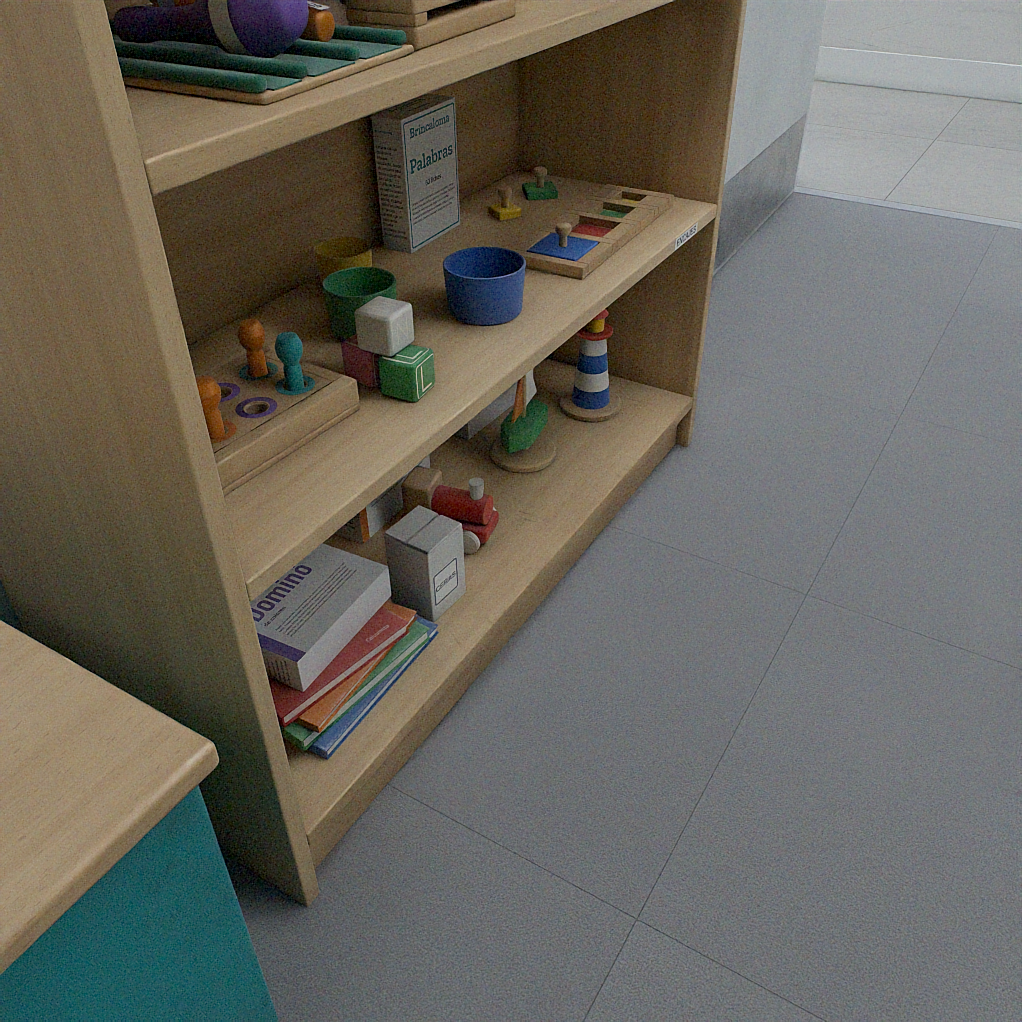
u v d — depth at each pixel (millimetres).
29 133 470
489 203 1229
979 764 963
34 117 461
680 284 1304
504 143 1291
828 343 1716
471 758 978
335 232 1049
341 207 1045
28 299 553
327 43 615
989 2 2962
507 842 898
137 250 475
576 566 1223
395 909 845
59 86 440
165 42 665
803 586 1186
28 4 422
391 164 1040
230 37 584
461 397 826
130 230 469
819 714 1019
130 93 574
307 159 977
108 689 490
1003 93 3059
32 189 494
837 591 1177
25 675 499
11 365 607
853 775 955
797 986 785
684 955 808
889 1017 764
